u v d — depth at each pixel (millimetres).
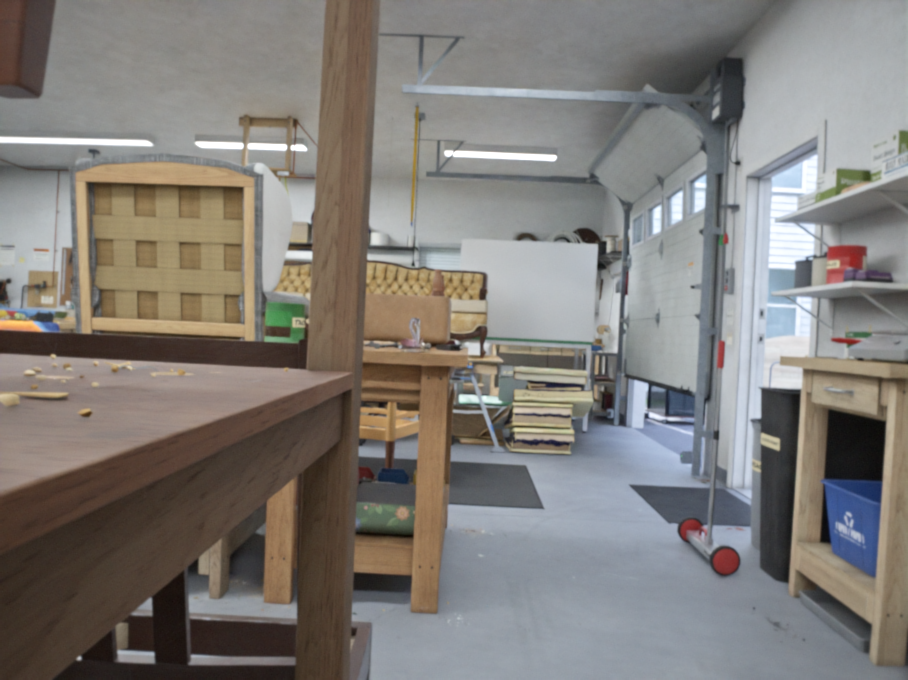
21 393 252
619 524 3433
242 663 645
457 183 9342
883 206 2793
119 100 6445
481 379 9171
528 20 4446
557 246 6684
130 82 5934
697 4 4097
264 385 355
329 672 500
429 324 2894
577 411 5670
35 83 429
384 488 2572
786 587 2609
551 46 4836
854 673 1915
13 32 410
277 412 300
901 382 1953
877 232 2902
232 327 2558
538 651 2000
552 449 5390
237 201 2505
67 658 154
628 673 1885
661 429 7225
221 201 2503
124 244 2540
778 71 3953
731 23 4315
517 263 6706
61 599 152
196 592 2306
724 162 4709
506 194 9329
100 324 2571
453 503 3691
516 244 6705
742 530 3396
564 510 3667
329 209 496
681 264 5451
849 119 3158
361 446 5352
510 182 9309
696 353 4988
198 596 2273
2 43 410
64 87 6111
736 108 4460
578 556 2900
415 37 4795
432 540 2235
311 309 497
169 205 2511
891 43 2832
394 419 3835
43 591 145
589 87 5602
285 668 648
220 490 253
